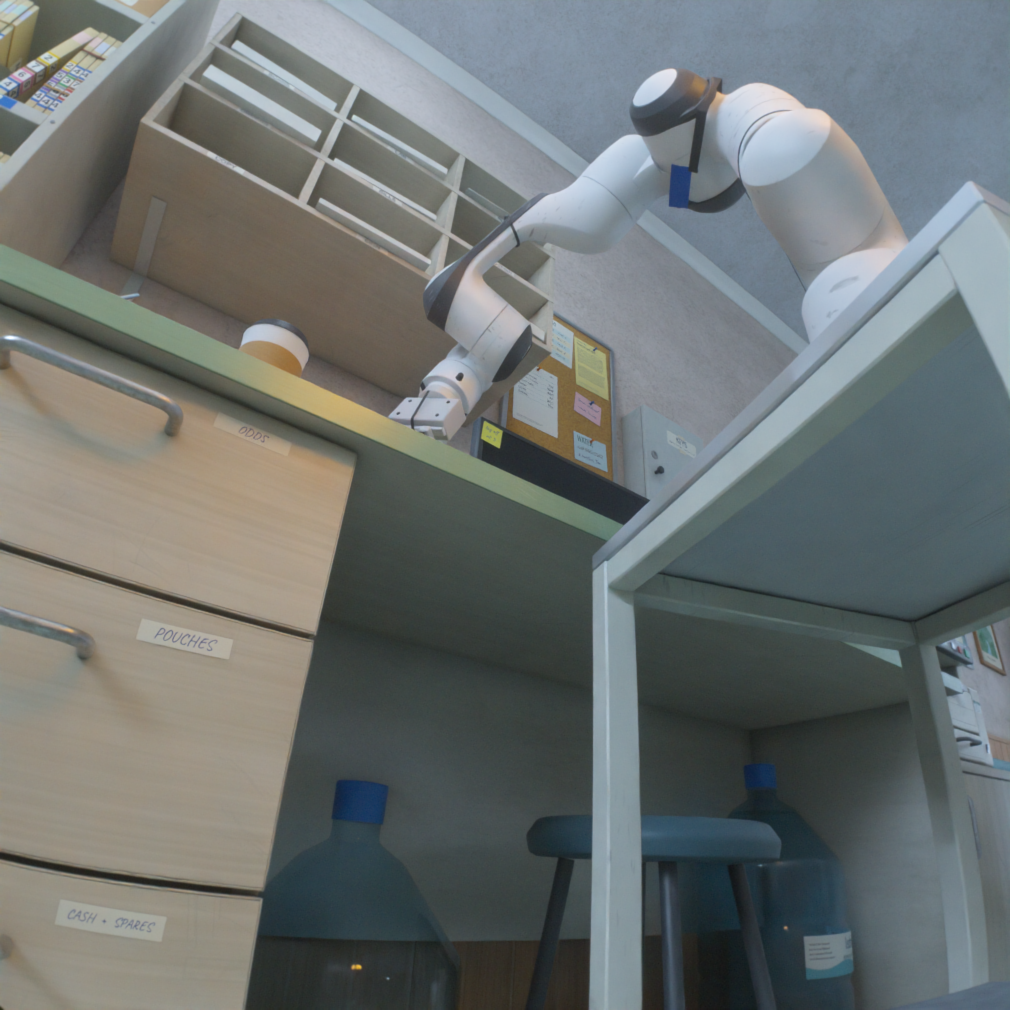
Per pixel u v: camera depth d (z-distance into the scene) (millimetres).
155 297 1106
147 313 439
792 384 330
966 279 229
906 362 272
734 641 901
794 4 1784
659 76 768
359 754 882
